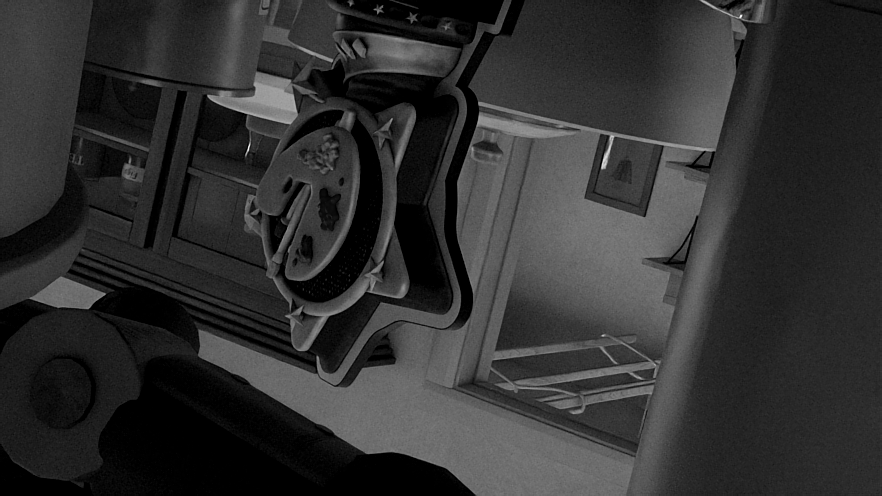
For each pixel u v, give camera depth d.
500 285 5.147
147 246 5.170
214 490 0.194
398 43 0.704
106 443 0.199
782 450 0.615
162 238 5.127
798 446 0.612
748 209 0.632
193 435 0.197
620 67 0.822
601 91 0.819
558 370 9.253
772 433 0.617
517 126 1.647
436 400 5.131
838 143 0.606
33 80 0.149
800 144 0.616
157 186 5.136
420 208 0.717
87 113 5.583
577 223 9.196
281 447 0.195
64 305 5.740
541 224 9.286
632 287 9.067
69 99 0.165
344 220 0.710
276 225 0.755
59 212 0.166
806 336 0.611
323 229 0.717
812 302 0.610
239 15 0.981
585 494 4.947
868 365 0.602
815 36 0.615
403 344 5.195
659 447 0.658
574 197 9.202
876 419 0.602
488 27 0.701
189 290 5.109
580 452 4.935
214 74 0.978
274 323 4.983
